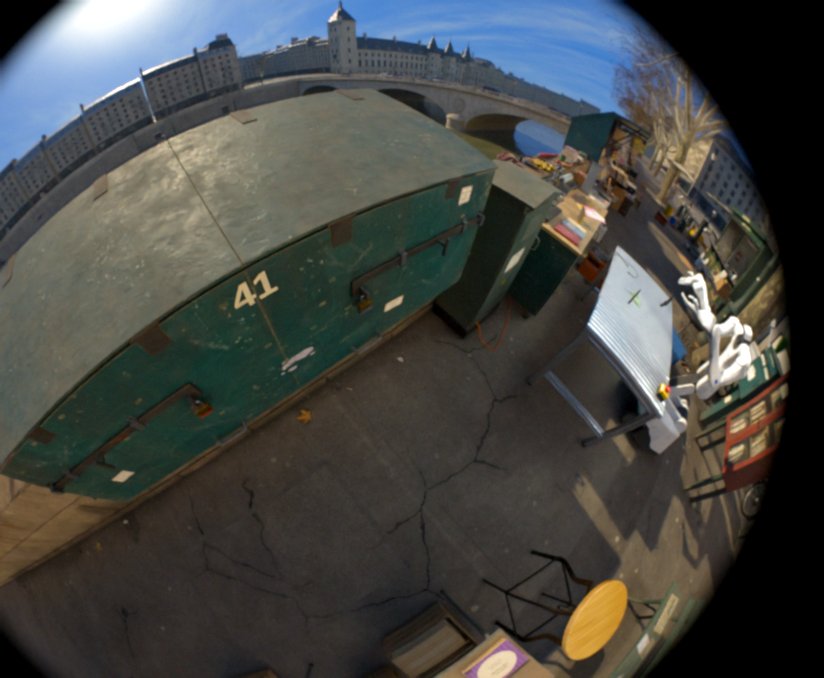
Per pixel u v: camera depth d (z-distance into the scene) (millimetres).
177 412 686
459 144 792
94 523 1073
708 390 591
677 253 2774
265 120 728
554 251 1355
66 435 425
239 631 897
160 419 654
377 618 962
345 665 784
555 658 515
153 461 761
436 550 1156
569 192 1677
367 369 1757
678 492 849
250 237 530
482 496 1286
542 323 1874
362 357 1794
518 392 1596
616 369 931
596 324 1001
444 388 1656
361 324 1017
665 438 955
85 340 414
